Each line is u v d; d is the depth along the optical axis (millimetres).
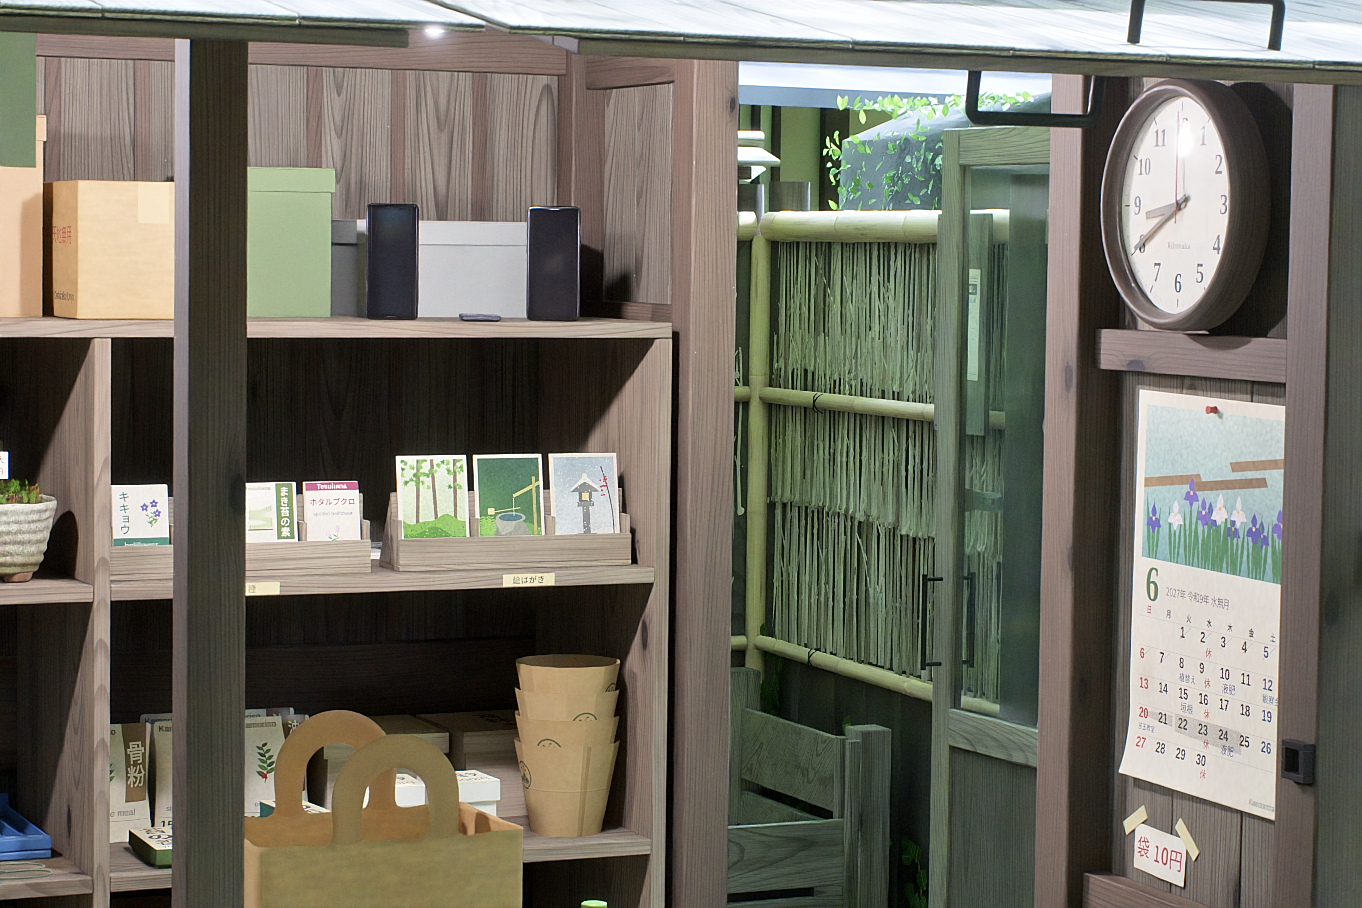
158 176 4619
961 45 2178
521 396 4871
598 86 4777
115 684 4608
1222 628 3340
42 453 4383
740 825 6257
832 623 6771
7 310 4249
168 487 4654
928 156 6610
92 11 1935
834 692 6736
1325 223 3082
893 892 6499
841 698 6703
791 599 6943
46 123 4543
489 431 4853
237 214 2631
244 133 2630
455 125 4800
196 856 2652
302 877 3010
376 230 4359
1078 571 3520
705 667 4476
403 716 4736
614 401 4576
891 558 6514
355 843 3032
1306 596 3118
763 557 7022
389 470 4786
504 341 4854
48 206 4313
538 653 4858
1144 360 3417
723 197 4442
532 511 4449
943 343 5995
